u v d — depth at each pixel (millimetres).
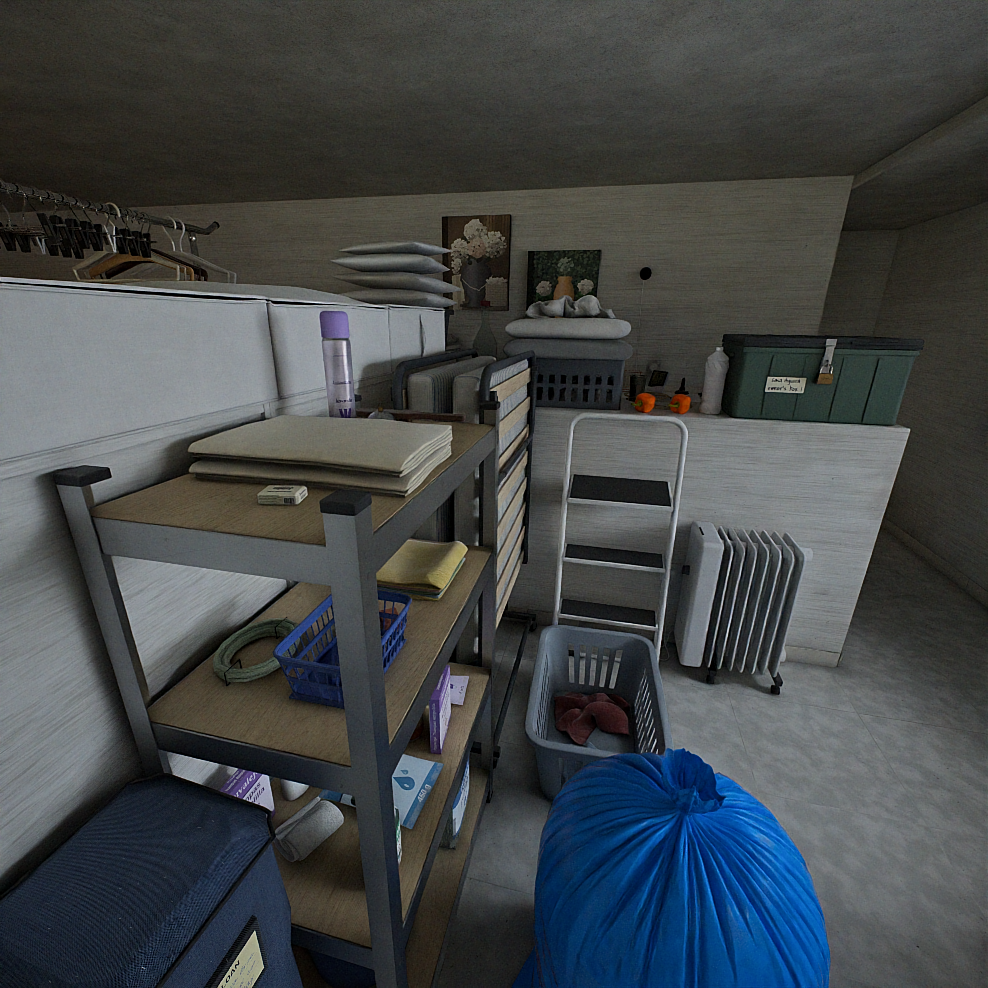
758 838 788
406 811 933
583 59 1350
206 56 1360
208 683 759
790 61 1347
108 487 643
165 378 708
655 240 2642
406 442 722
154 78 1490
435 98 1600
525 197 2716
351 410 935
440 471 767
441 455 793
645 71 1411
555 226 2730
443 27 1211
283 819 940
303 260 3120
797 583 1765
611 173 2383
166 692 741
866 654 2180
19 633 557
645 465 1998
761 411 1863
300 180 2574
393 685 760
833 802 1502
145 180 2612
